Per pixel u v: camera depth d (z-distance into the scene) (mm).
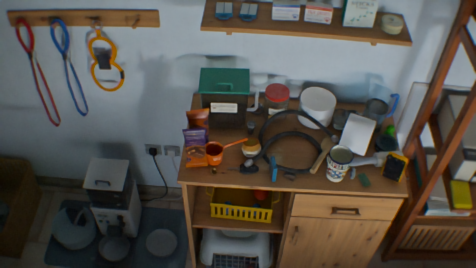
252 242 1901
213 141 1625
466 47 1423
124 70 1819
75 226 2182
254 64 1756
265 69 1771
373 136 1733
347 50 1670
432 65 1683
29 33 1631
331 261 1955
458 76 1710
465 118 1422
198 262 2156
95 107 1994
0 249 2106
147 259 2216
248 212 1883
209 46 1704
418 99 1824
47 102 1988
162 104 1954
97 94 1931
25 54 1777
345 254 1899
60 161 2321
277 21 1460
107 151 2226
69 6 1592
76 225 2184
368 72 1741
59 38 1708
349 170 1624
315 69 1752
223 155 1660
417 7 1497
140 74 1831
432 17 1520
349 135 1594
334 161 1502
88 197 2451
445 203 1857
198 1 1556
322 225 1727
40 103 1995
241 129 1743
